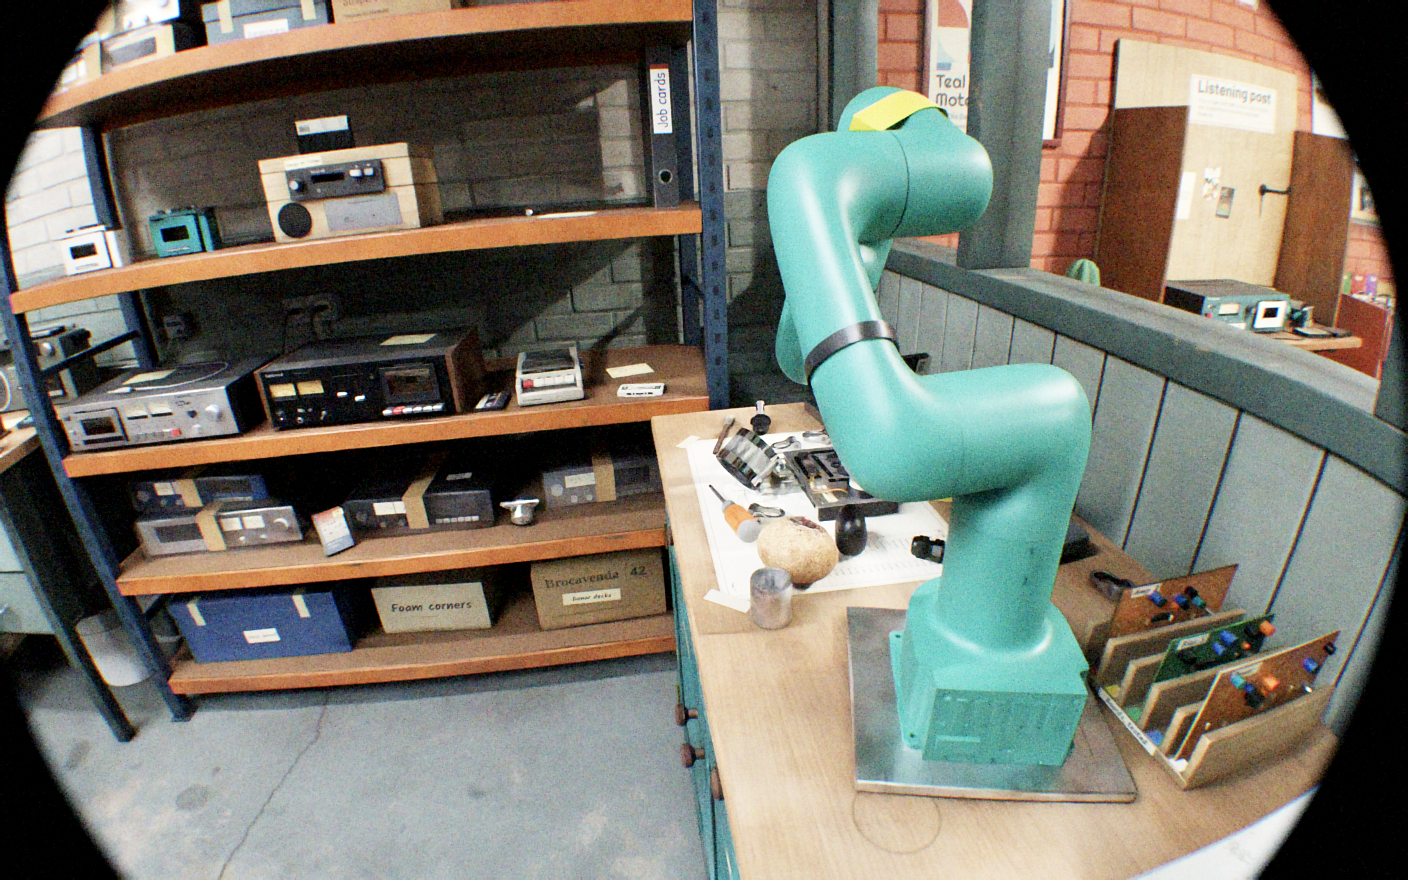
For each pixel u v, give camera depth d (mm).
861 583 666
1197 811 386
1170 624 511
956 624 456
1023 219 972
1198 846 361
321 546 1483
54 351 1396
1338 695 433
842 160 414
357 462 1817
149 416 1237
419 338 1415
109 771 1346
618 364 1622
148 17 1033
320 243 1140
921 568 684
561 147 1580
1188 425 611
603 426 1898
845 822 419
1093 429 759
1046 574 417
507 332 1750
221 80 1218
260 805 1307
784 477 899
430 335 1435
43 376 1180
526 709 1586
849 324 375
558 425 1346
